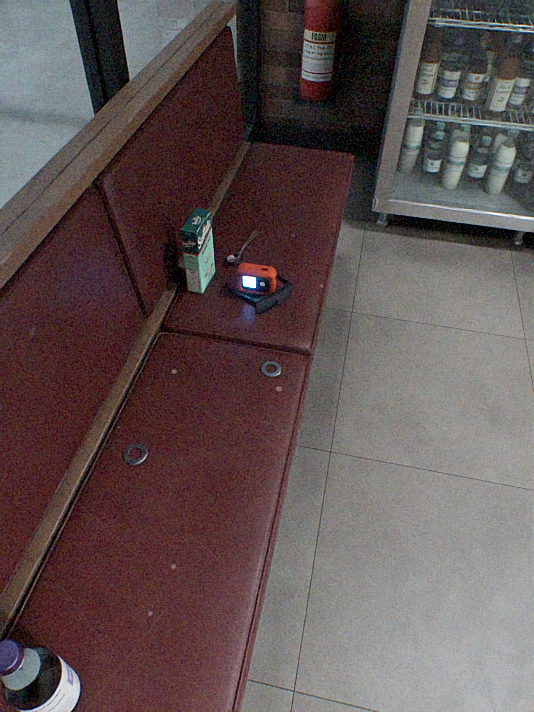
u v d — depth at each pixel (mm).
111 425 1043
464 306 1946
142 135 1102
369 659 1157
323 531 1352
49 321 833
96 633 770
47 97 3114
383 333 1842
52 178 855
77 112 2985
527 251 2184
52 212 801
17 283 769
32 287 791
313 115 2625
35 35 3839
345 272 2065
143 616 787
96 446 990
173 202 1256
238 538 872
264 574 839
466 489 1441
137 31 3946
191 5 4421
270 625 1199
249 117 2638
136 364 1127
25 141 2739
